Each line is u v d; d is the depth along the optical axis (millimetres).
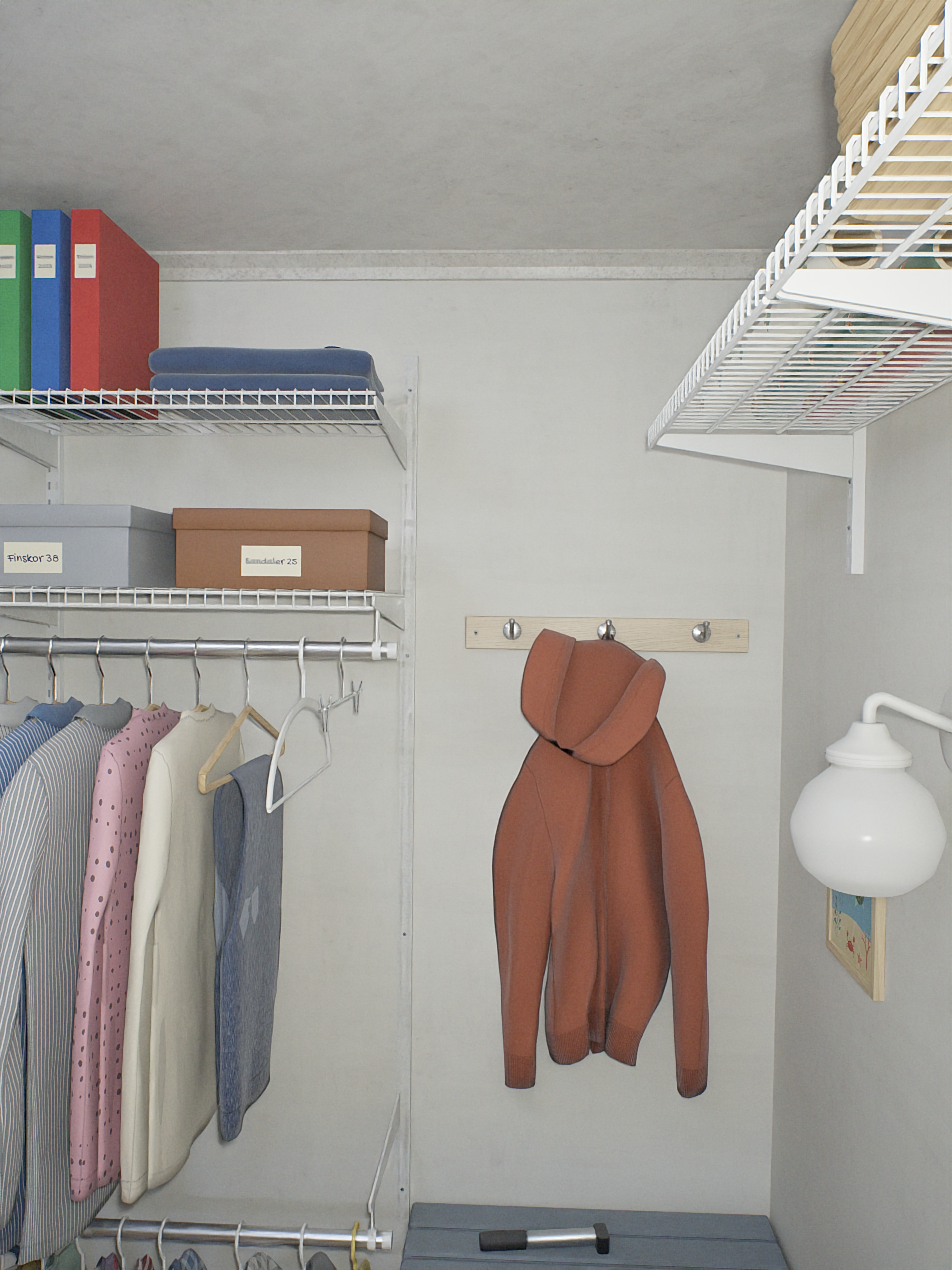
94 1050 1349
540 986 1801
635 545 1849
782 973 1813
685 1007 1753
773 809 1851
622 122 1321
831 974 1525
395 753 1880
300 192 1562
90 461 1891
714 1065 1870
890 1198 1265
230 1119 1430
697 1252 1731
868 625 1383
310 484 1873
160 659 1895
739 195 1552
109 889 1338
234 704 1891
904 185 594
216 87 1242
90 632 1900
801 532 1729
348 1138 1905
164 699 1897
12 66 1196
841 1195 1458
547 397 1849
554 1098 1885
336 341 1863
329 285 1861
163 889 1353
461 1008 1888
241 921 1461
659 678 1720
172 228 1719
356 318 1860
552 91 1244
